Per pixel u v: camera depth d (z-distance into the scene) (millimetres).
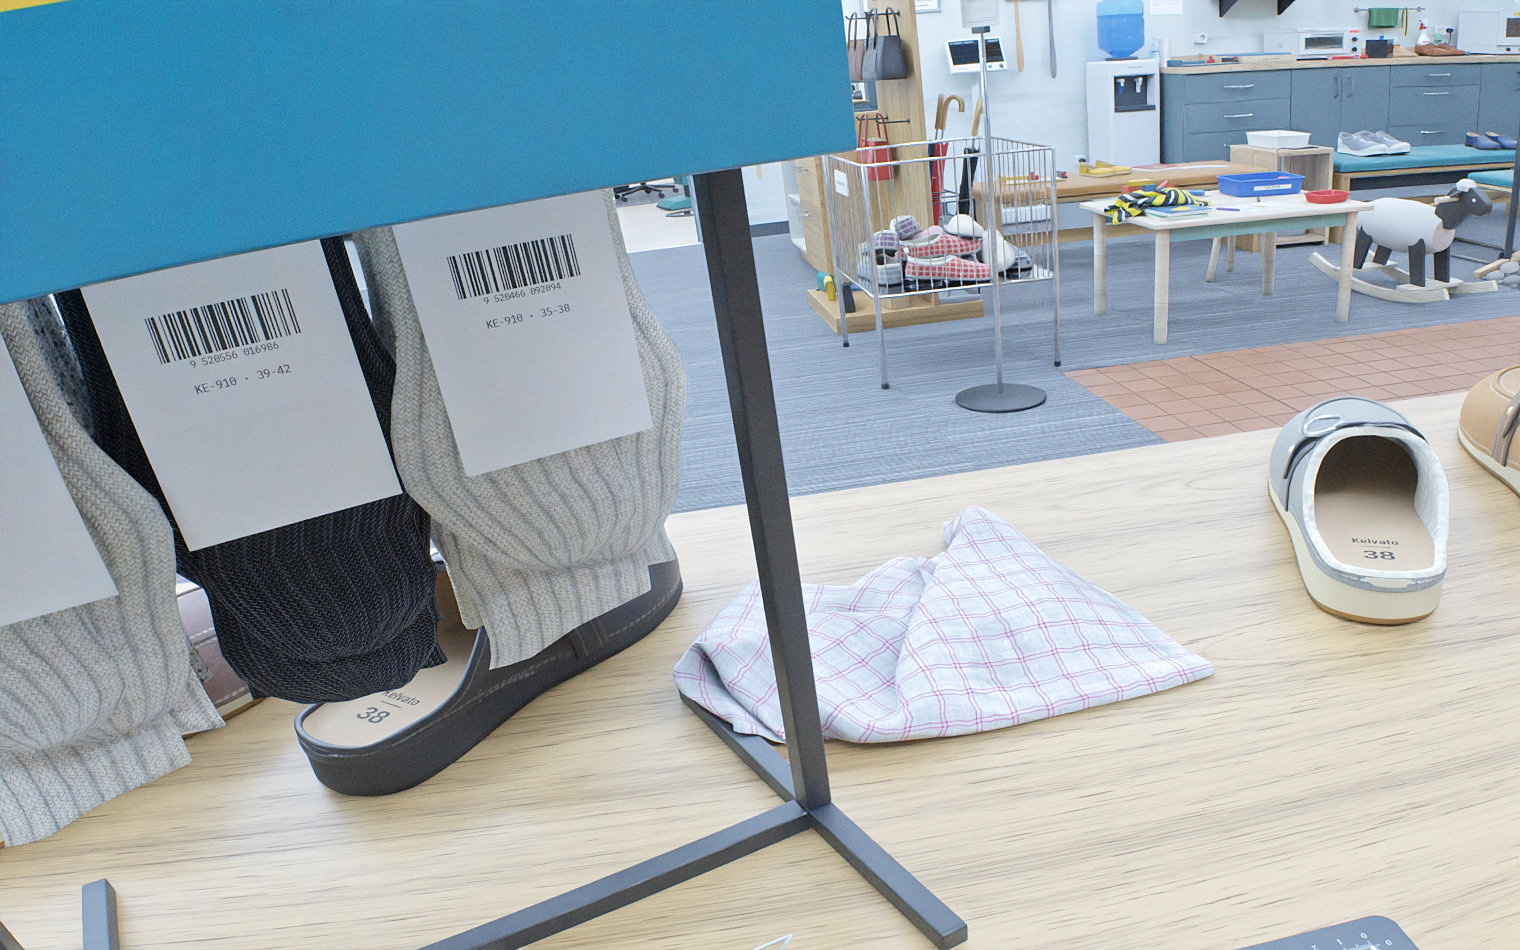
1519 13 5779
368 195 233
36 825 365
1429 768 440
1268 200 3516
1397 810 418
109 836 486
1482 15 5917
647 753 519
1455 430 788
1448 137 5992
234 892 444
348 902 435
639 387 426
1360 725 475
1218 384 3060
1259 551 645
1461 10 6076
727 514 782
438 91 231
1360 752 457
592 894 415
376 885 444
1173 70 5701
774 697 538
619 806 483
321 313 359
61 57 192
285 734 562
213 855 469
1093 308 4005
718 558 716
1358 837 408
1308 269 4311
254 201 221
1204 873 402
